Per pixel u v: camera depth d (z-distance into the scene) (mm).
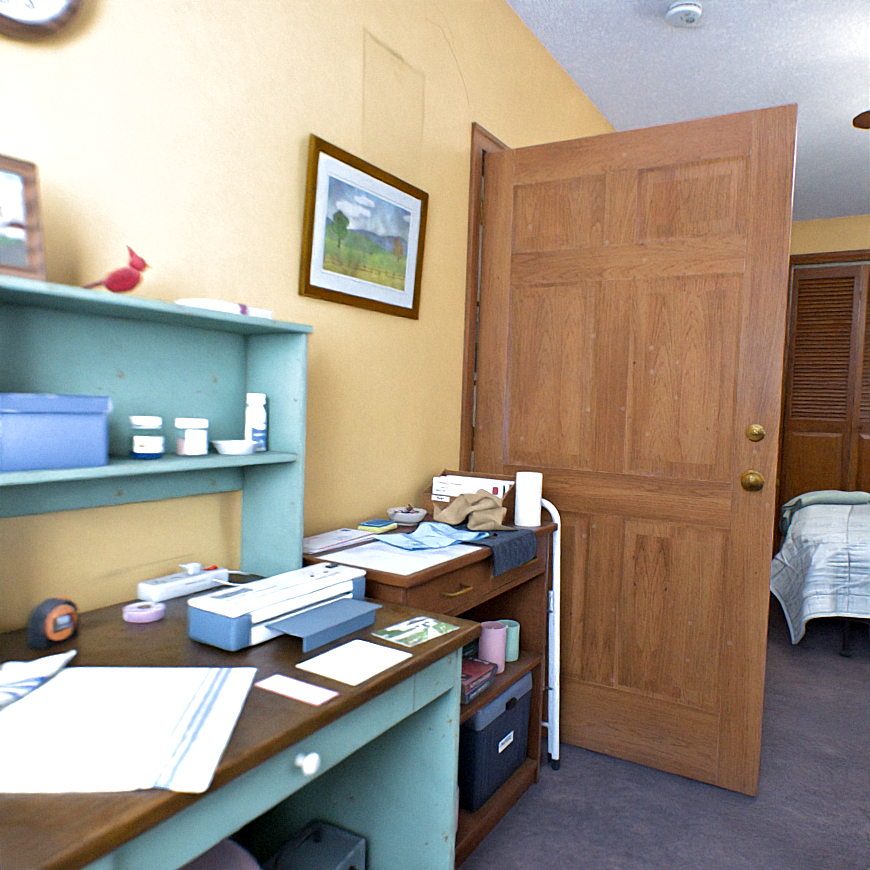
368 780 1341
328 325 1787
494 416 2434
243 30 1497
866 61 2870
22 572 1159
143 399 1294
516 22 2607
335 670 993
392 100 1969
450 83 2230
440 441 2300
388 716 1051
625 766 2220
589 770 2189
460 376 2390
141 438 1170
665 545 2156
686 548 2125
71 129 1189
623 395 2208
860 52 2800
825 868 1756
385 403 2021
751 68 2961
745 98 3248
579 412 2282
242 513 1524
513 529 1869
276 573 1474
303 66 1658
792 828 1920
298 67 1644
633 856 1777
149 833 694
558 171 2296
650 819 1940
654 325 2156
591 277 2250
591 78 3102
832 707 2720
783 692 2849
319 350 1763
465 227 2363
